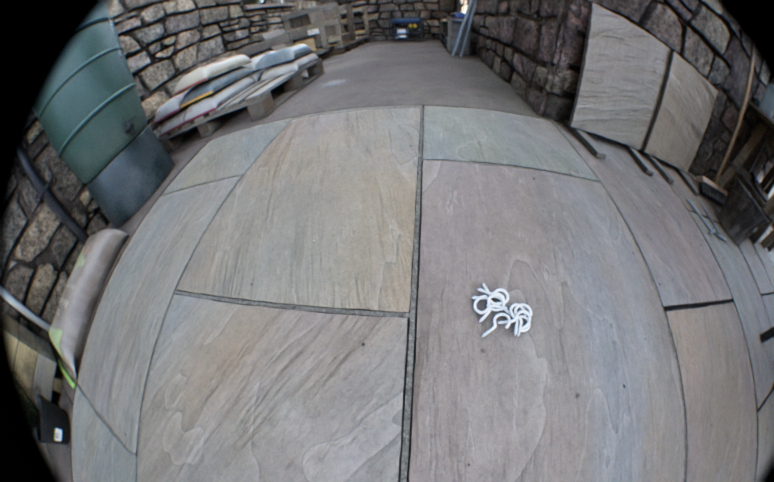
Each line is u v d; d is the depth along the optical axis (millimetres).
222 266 468
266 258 477
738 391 187
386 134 749
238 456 259
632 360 324
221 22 1004
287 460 267
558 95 790
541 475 246
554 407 303
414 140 717
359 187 590
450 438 293
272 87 965
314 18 1901
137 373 305
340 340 378
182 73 928
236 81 995
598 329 367
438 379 343
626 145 797
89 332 334
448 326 388
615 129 738
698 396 240
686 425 217
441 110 875
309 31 1870
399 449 287
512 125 807
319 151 711
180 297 422
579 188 591
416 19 2619
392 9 2759
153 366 323
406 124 793
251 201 589
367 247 483
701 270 423
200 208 601
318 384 338
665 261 446
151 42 485
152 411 267
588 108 707
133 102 431
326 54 2116
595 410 289
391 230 506
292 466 263
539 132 787
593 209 543
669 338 333
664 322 355
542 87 846
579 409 296
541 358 350
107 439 178
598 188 601
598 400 298
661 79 461
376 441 293
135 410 255
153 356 337
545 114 883
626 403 282
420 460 277
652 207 573
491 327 386
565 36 543
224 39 1151
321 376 345
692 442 187
